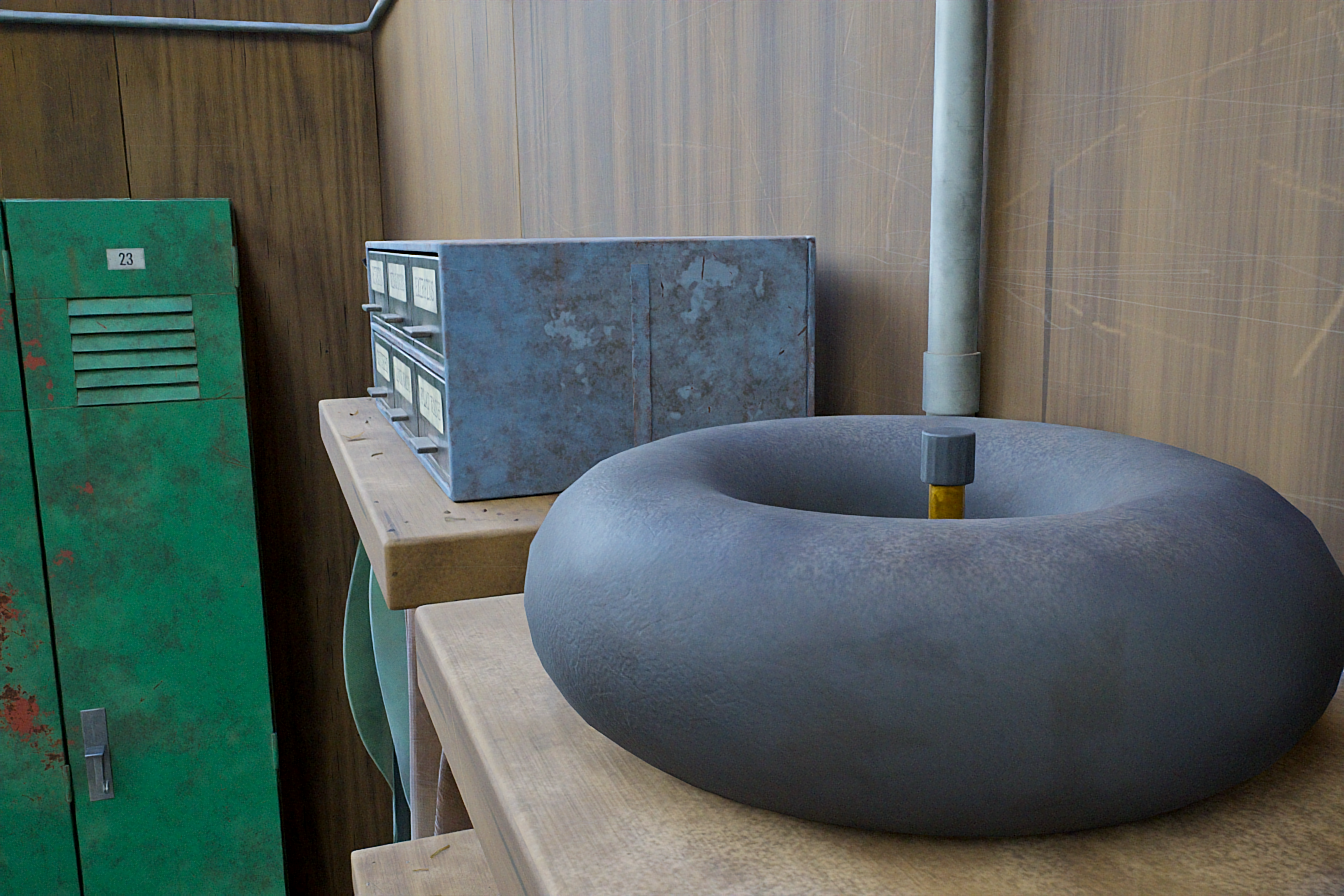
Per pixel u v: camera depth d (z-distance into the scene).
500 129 1.210
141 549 1.794
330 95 2.212
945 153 0.420
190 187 2.156
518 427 0.480
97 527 1.768
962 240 0.423
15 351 1.692
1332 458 0.300
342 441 0.629
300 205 2.226
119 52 2.082
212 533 1.825
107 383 1.737
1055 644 0.185
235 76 2.152
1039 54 0.396
